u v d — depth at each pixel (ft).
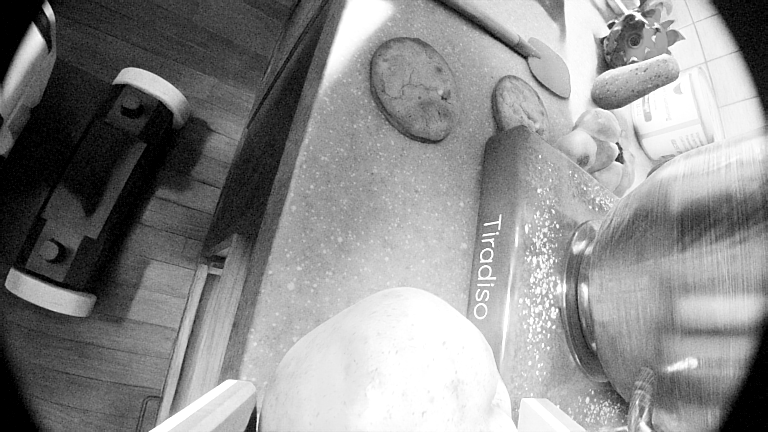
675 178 0.579
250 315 0.577
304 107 0.745
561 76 1.203
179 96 2.712
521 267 0.715
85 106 2.336
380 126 0.761
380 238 0.717
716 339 0.433
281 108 1.666
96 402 2.511
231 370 0.577
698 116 1.380
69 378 2.433
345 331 0.283
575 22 1.457
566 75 1.227
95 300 2.386
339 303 0.646
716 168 0.515
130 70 2.514
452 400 0.239
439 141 0.843
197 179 3.232
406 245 0.751
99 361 2.582
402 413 0.226
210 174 3.303
